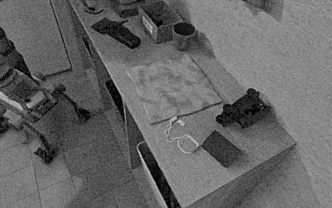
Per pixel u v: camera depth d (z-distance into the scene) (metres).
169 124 0.847
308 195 0.875
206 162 0.764
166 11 1.233
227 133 0.839
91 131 1.821
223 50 1.030
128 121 1.164
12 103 1.449
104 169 1.638
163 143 0.797
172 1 1.276
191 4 1.130
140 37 1.161
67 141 1.755
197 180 0.725
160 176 1.507
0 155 1.657
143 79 0.975
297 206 0.945
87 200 1.503
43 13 1.725
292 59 0.746
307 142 0.799
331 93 0.673
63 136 1.779
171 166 0.747
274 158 0.833
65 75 2.175
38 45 1.872
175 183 0.714
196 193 0.700
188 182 0.719
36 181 1.559
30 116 1.466
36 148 1.704
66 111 1.924
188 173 0.737
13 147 1.698
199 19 1.112
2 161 1.631
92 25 1.160
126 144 1.681
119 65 1.025
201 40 1.153
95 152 1.713
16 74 0.645
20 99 0.668
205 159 0.770
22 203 1.472
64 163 1.647
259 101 0.858
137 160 1.515
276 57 0.797
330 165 0.753
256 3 0.723
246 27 0.871
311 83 0.716
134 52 1.087
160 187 1.502
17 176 1.572
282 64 0.785
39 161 1.646
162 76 0.995
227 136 0.831
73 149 1.717
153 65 1.032
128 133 1.240
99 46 1.097
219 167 0.756
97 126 1.852
